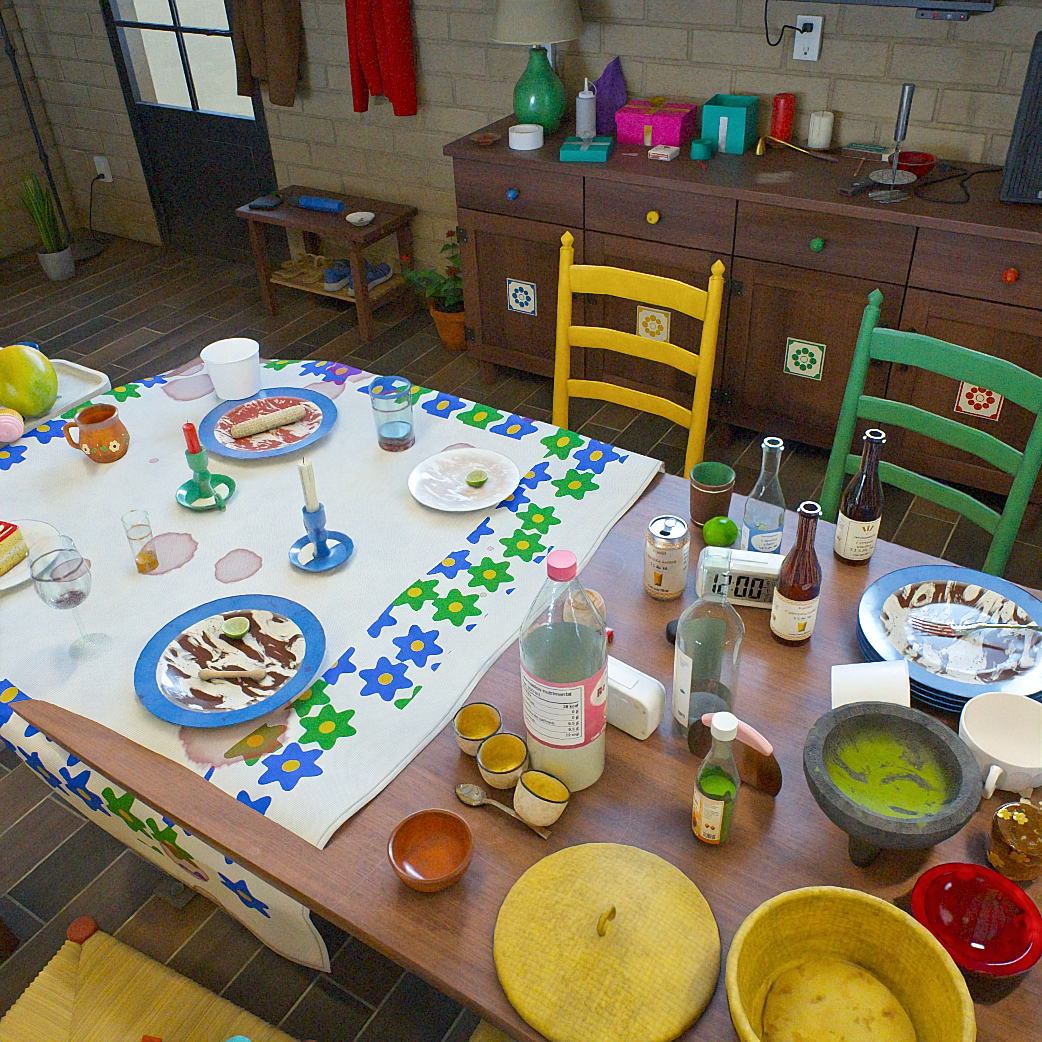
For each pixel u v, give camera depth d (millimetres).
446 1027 1784
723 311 2953
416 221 4009
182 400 2106
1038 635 1365
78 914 2000
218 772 1295
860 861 1135
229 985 1867
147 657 1447
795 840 1178
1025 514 2811
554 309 3295
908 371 2742
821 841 1176
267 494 1811
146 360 3970
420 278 3785
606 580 1575
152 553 1685
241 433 1946
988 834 1120
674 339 3105
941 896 1081
